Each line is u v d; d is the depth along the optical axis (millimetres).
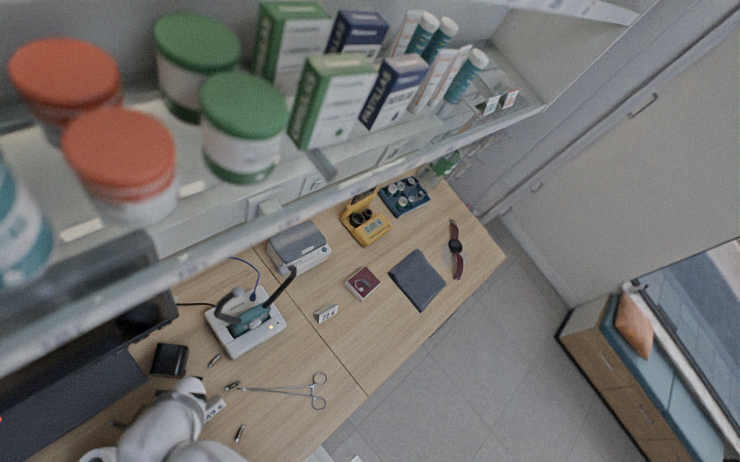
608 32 651
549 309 2563
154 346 576
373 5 473
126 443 341
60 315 230
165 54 264
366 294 799
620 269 2265
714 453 2146
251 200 632
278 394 643
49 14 235
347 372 725
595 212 2194
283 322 664
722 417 2278
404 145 935
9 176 176
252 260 725
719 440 2246
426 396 1784
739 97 1439
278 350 676
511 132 1547
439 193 1103
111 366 523
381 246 904
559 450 2060
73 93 221
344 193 395
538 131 1464
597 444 2240
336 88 325
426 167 1048
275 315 663
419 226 1000
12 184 178
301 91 330
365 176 418
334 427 667
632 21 607
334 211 878
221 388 601
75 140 210
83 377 499
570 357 2449
